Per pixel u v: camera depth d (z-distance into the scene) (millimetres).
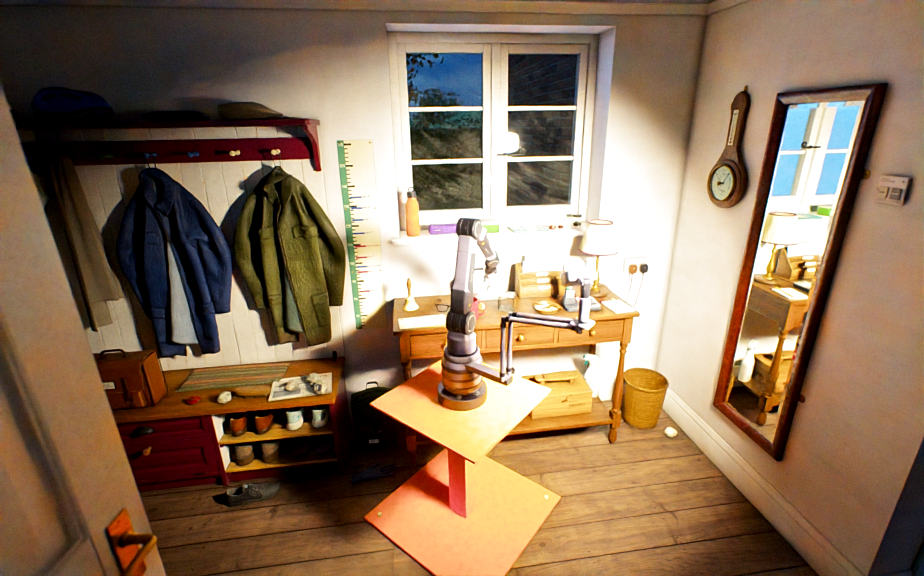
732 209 2042
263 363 2388
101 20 1808
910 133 1316
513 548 1800
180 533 1913
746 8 1892
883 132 1389
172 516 1998
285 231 2092
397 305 2257
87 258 1998
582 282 1279
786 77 1718
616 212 2398
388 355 2491
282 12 1884
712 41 2104
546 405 2344
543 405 2341
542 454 2335
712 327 2228
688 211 2361
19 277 592
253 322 2304
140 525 804
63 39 1811
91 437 702
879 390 1448
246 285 2182
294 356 2399
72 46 1823
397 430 2398
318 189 2131
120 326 2215
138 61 1871
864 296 1476
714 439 2238
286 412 2147
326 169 2119
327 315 2263
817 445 1684
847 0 1474
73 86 1868
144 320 2221
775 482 1893
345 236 2238
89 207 2001
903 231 1350
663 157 2333
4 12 1755
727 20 2002
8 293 578
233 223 2127
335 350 2421
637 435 2462
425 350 2045
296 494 2105
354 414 2313
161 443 2037
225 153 2005
